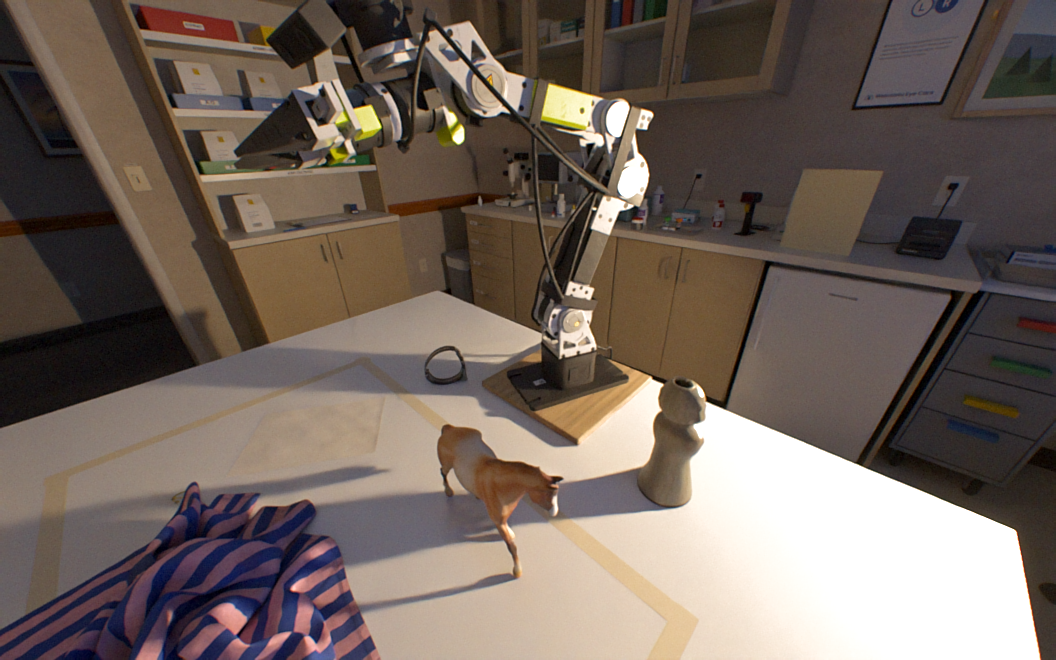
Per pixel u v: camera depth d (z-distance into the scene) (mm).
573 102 467
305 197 2395
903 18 1427
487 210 2545
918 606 377
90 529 473
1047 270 1260
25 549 451
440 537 454
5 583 416
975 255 1530
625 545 440
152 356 2662
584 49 1964
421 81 415
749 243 1616
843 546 434
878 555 424
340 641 360
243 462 568
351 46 2100
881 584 396
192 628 332
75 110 1639
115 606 370
